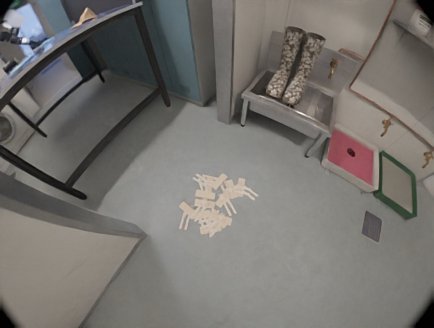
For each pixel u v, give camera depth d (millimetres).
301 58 774
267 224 870
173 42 897
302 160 1062
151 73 1308
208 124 1259
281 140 1153
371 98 786
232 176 1031
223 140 1174
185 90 1262
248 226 872
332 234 800
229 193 962
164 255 809
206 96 1321
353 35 588
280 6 705
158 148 1169
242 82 1058
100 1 699
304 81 845
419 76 440
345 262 704
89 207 954
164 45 954
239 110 1296
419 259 561
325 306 596
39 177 609
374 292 562
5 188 185
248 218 895
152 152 1154
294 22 745
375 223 786
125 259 756
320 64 857
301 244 796
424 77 416
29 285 238
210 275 751
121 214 930
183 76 1132
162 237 859
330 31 659
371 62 627
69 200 981
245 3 572
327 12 580
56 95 1854
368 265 662
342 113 1031
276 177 1011
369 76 697
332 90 941
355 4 444
